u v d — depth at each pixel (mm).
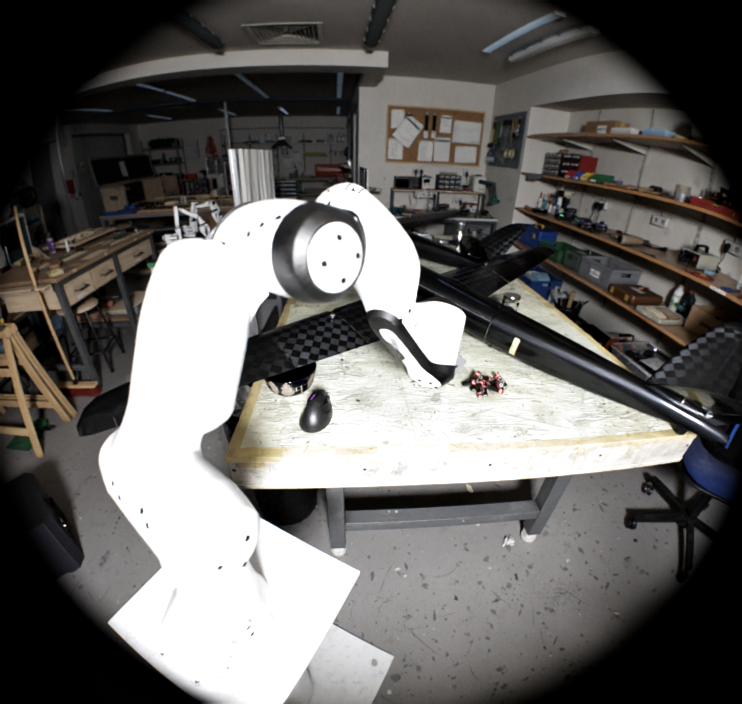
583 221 2853
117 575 1204
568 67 2564
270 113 7526
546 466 835
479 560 1353
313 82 4242
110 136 6977
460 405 930
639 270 2488
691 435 828
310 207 319
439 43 2538
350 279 349
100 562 1237
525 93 3307
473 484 1695
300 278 318
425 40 2486
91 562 1229
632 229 2664
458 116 4101
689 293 2069
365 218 413
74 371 2349
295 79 4038
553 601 1192
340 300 1559
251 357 850
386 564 1339
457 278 1430
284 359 869
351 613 1170
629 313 2762
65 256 2245
